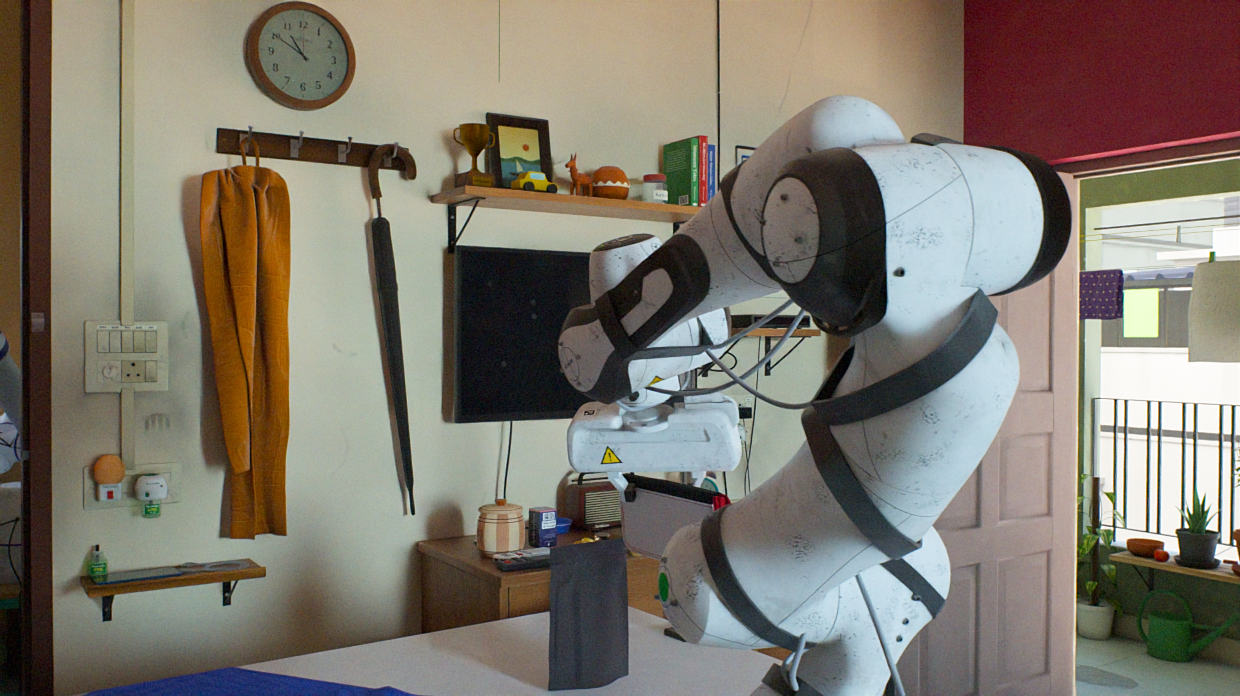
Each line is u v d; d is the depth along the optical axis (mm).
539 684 1615
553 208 2600
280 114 2306
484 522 2290
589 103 2757
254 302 2193
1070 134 3266
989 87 3520
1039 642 3274
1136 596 4399
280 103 2295
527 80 2652
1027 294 3218
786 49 3146
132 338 2135
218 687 1586
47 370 2057
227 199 2171
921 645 2967
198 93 2209
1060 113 3295
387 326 2401
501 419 2534
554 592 1585
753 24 3072
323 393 2368
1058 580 3319
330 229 2373
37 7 2039
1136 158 3167
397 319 2409
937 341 647
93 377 2095
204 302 2221
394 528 2466
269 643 2305
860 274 630
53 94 2056
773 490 790
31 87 2035
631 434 1176
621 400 1133
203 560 2225
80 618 2093
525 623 1962
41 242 2048
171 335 2185
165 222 2176
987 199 652
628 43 2824
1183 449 4292
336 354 2384
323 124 2361
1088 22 3211
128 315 2126
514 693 1573
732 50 3028
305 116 2338
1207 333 3730
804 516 753
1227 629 4081
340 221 2385
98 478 2065
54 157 2058
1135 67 3084
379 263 2387
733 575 781
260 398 2269
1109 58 3154
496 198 2418
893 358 659
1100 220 4657
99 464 2068
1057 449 3307
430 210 2509
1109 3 3152
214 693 1559
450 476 2545
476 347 2494
